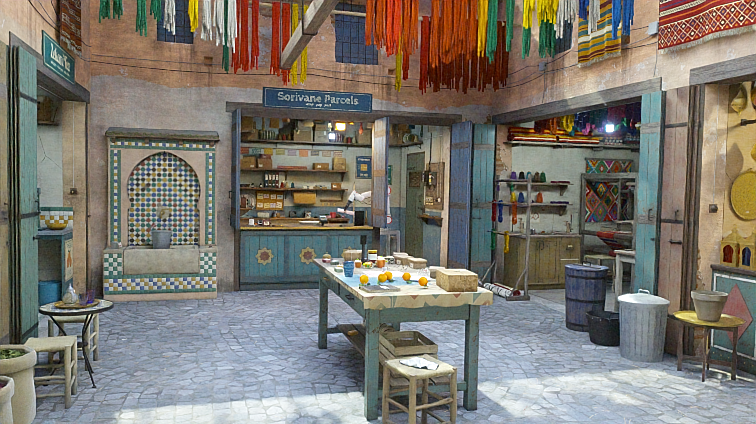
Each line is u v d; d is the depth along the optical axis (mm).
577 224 8953
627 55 5889
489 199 8461
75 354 3939
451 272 3800
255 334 5621
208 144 7514
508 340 5584
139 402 3845
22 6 4529
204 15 5654
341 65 8045
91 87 7220
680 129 5087
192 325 5926
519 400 4013
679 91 5100
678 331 5098
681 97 5079
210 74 7587
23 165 4099
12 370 3222
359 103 8124
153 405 3793
